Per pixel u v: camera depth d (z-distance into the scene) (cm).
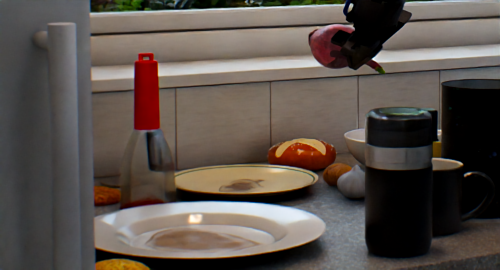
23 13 107.1
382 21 159.6
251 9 212.5
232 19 210.5
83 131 110.5
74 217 104.3
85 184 111.0
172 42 203.7
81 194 110.8
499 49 224.3
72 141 103.8
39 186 108.9
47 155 109.1
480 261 139.6
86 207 111.2
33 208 108.8
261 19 213.1
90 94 110.9
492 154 154.0
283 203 165.7
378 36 169.9
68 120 103.4
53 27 102.7
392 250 138.1
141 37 201.0
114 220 148.0
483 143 153.8
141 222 148.9
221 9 211.1
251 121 193.4
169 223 150.8
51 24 102.8
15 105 107.4
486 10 235.9
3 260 107.8
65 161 103.6
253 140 193.8
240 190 171.1
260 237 145.5
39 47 108.0
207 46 206.8
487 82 162.9
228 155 191.9
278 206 154.6
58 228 104.1
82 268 111.4
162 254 132.5
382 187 137.8
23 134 107.9
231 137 191.9
